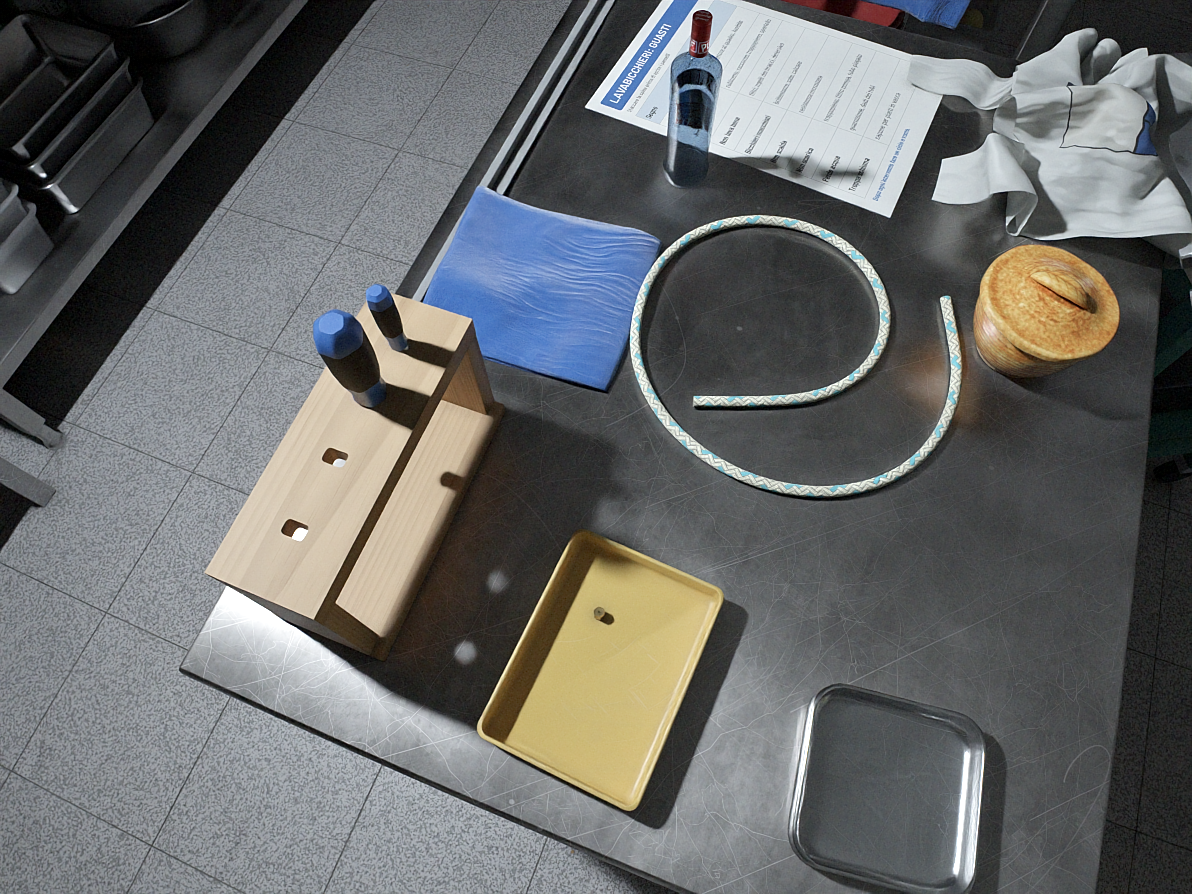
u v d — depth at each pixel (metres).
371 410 0.462
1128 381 0.597
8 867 1.239
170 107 1.625
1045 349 0.533
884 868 0.459
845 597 0.531
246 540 0.430
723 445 0.580
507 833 1.255
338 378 0.429
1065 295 0.531
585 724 0.498
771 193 0.680
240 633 0.528
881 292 0.624
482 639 0.524
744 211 0.672
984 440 0.578
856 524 0.553
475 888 1.222
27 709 1.346
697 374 0.606
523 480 0.572
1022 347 0.538
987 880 0.457
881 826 0.469
